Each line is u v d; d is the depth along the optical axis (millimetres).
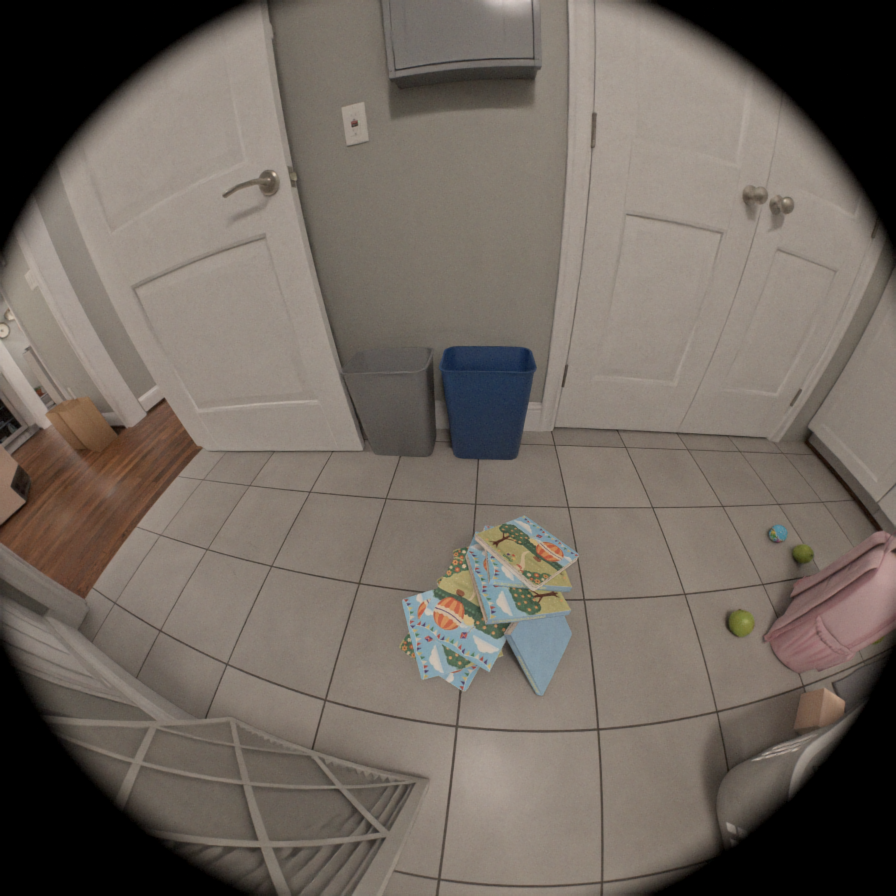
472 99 503
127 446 1374
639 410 1083
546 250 758
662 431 1133
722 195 531
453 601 577
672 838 246
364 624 667
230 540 863
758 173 451
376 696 537
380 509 949
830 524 667
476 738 465
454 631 543
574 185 613
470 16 315
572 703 497
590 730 449
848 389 711
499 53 373
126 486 1090
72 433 1311
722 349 843
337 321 988
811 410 896
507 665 577
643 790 334
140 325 789
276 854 139
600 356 973
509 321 927
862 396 645
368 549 836
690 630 562
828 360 719
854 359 662
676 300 779
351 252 819
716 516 800
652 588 666
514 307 893
